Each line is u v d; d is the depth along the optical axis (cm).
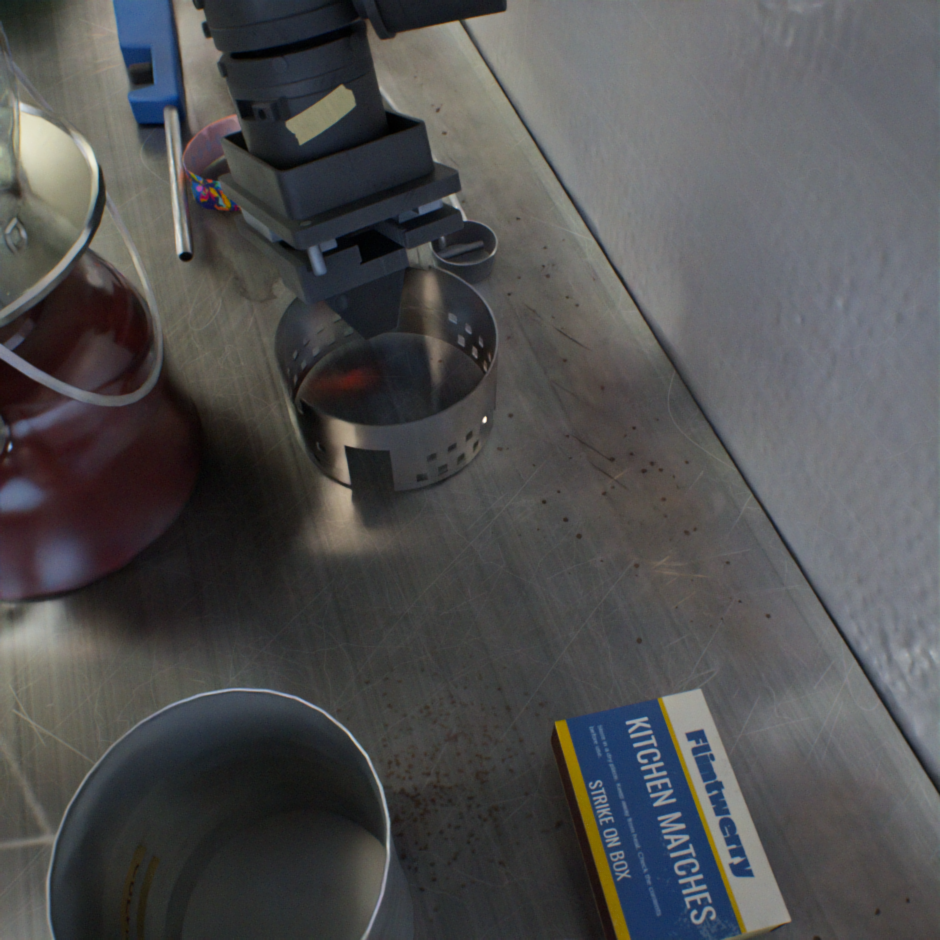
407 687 33.5
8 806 31.1
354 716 32.9
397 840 30.4
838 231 28.8
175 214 46.6
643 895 27.6
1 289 26.4
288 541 37.0
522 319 44.0
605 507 37.9
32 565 33.8
